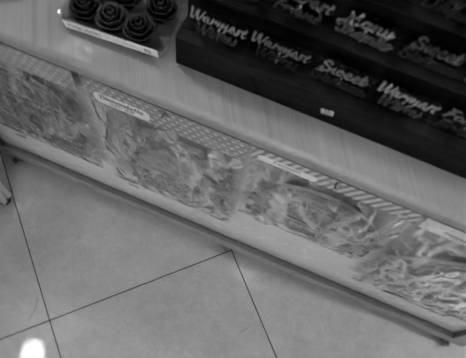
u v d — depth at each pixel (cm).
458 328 160.4
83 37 102.2
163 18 102.6
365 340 174.2
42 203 183.3
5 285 173.0
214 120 98.3
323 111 96.0
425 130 90.8
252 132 97.6
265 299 176.8
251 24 91.6
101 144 144.0
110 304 173.1
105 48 101.6
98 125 133.0
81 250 178.6
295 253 159.5
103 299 173.7
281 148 97.3
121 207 184.6
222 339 171.5
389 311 166.7
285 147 97.1
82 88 117.9
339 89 92.5
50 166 176.3
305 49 91.7
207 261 180.0
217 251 181.4
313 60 93.4
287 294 177.8
